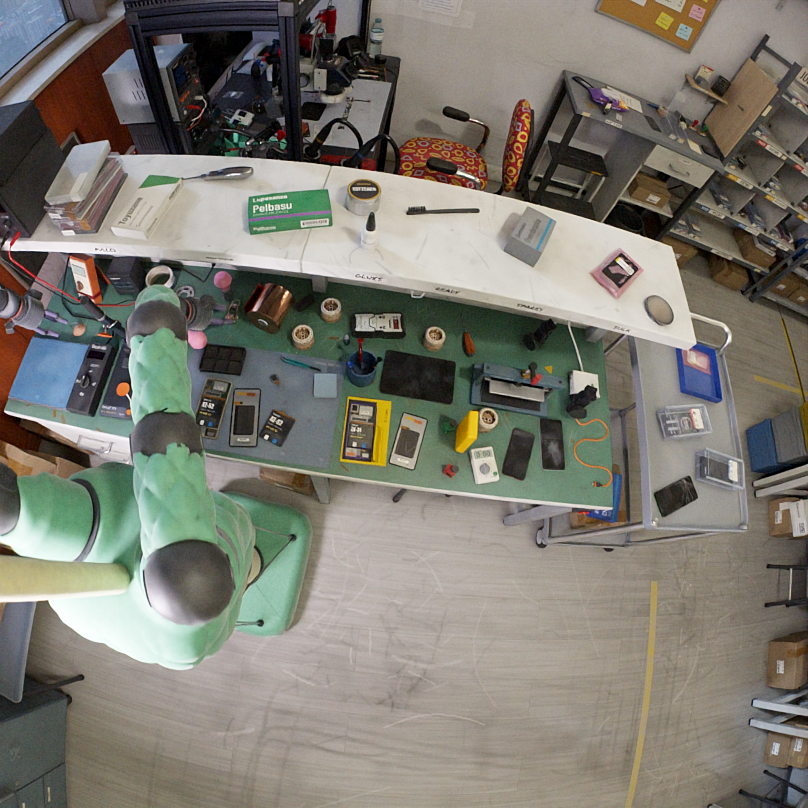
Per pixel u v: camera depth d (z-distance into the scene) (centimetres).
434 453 110.2
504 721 150.2
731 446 117.1
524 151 157.9
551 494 109.8
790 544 193.4
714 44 138.0
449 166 166.2
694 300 248.6
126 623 58.0
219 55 127.7
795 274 238.8
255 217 78.4
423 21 167.5
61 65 115.3
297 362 113.8
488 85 198.1
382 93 166.7
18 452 120.5
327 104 159.3
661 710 155.0
